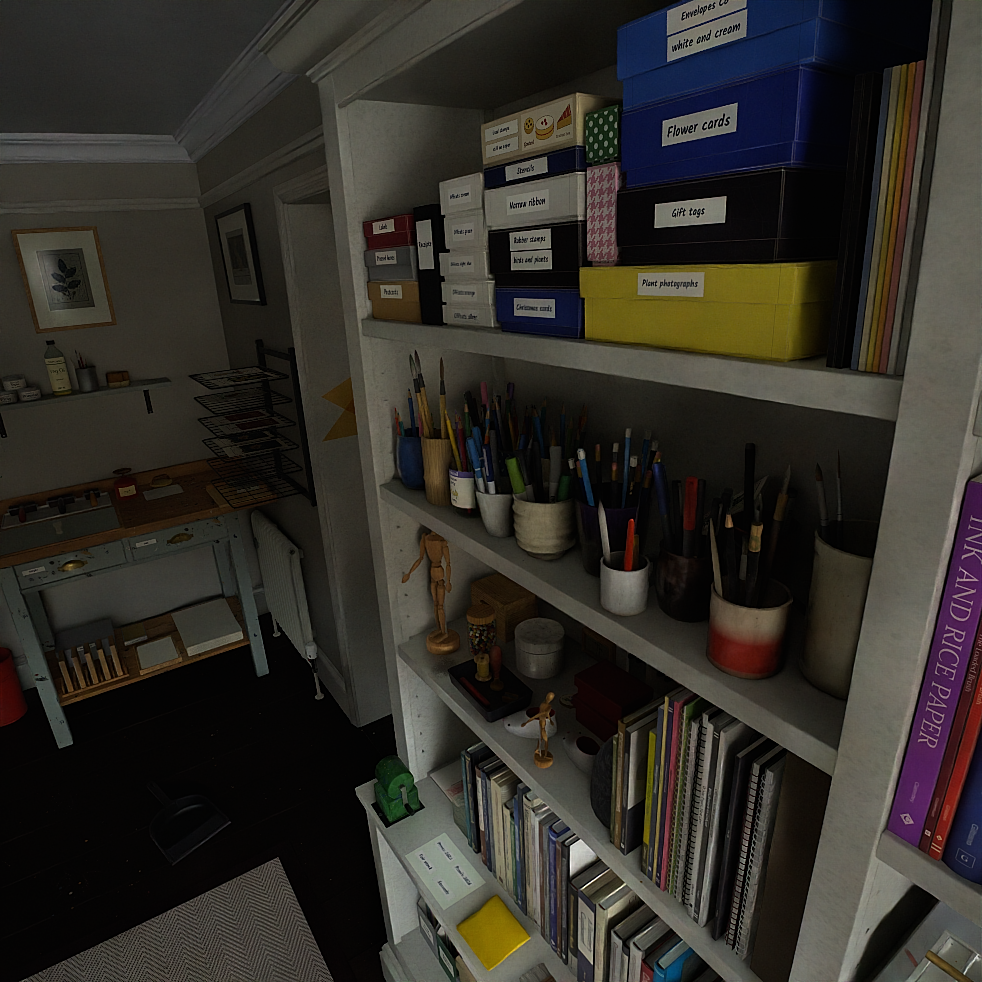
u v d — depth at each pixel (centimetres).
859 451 73.8
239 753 253.1
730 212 50.4
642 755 78.4
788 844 59.6
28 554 232.9
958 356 37.4
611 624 72.2
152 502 277.7
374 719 267.9
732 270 50.8
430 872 123.0
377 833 144.4
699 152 51.4
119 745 259.7
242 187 230.8
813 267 47.7
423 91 99.4
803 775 56.4
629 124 56.6
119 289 280.6
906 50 48.5
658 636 68.5
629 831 81.5
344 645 251.5
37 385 265.9
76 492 287.6
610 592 72.4
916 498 41.3
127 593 315.5
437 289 89.9
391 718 269.3
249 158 218.5
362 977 168.5
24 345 266.2
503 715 109.1
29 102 201.1
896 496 42.4
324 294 211.2
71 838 215.3
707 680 61.7
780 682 60.0
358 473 234.9
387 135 106.0
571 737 101.1
